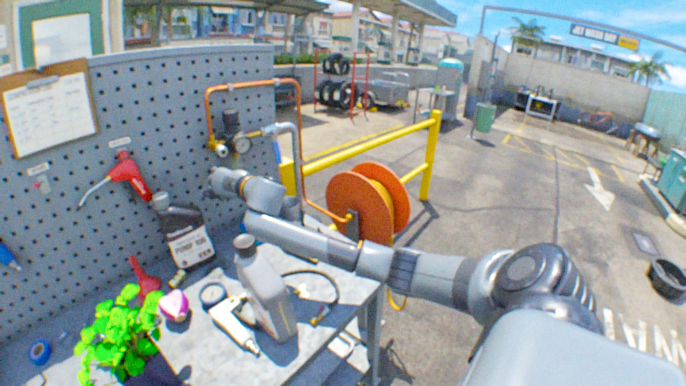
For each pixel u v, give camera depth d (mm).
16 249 177
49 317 231
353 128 4765
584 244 2198
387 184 969
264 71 687
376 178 988
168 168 513
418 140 4537
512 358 124
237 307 472
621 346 123
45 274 238
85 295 338
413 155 3840
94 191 351
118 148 389
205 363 348
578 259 1995
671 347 1090
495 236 2236
